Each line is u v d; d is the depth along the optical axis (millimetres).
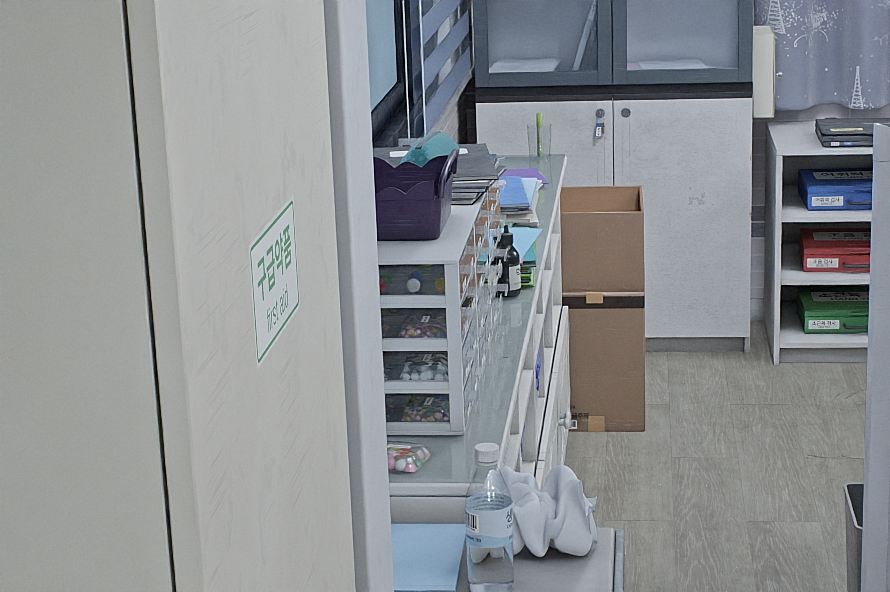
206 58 1099
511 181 4359
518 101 5801
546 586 2428
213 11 1117
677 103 5747
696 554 4415
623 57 5725
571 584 2431
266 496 1263
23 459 1072
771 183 5890
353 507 1651
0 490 1079
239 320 1183
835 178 5862
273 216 1292
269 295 1274
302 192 1401
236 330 1174
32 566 1091
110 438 1062
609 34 5710
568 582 2438
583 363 5235
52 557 1088
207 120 1100
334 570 1533
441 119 4898
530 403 3911
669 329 5956
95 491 1073
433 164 3053
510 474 2569
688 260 5885
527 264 3687
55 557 1088
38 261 1036
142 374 1049
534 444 3937
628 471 4972
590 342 5216
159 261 1030
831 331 5887
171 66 1018
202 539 1082
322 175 1488
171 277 1032
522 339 3351
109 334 1044
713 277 5892
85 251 1031
